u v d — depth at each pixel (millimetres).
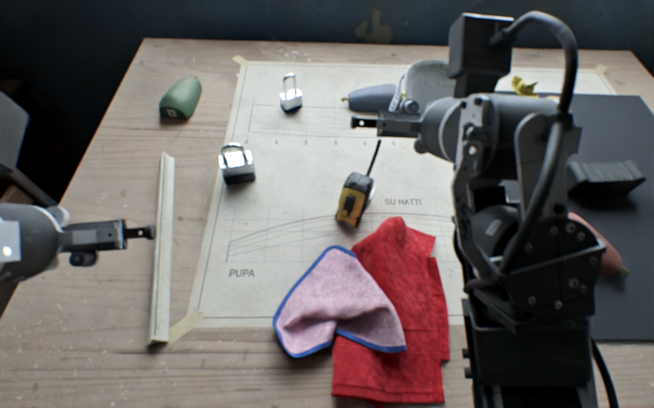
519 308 227
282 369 444
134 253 524
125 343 453
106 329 462
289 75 654
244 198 588
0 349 443
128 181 598
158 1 839
